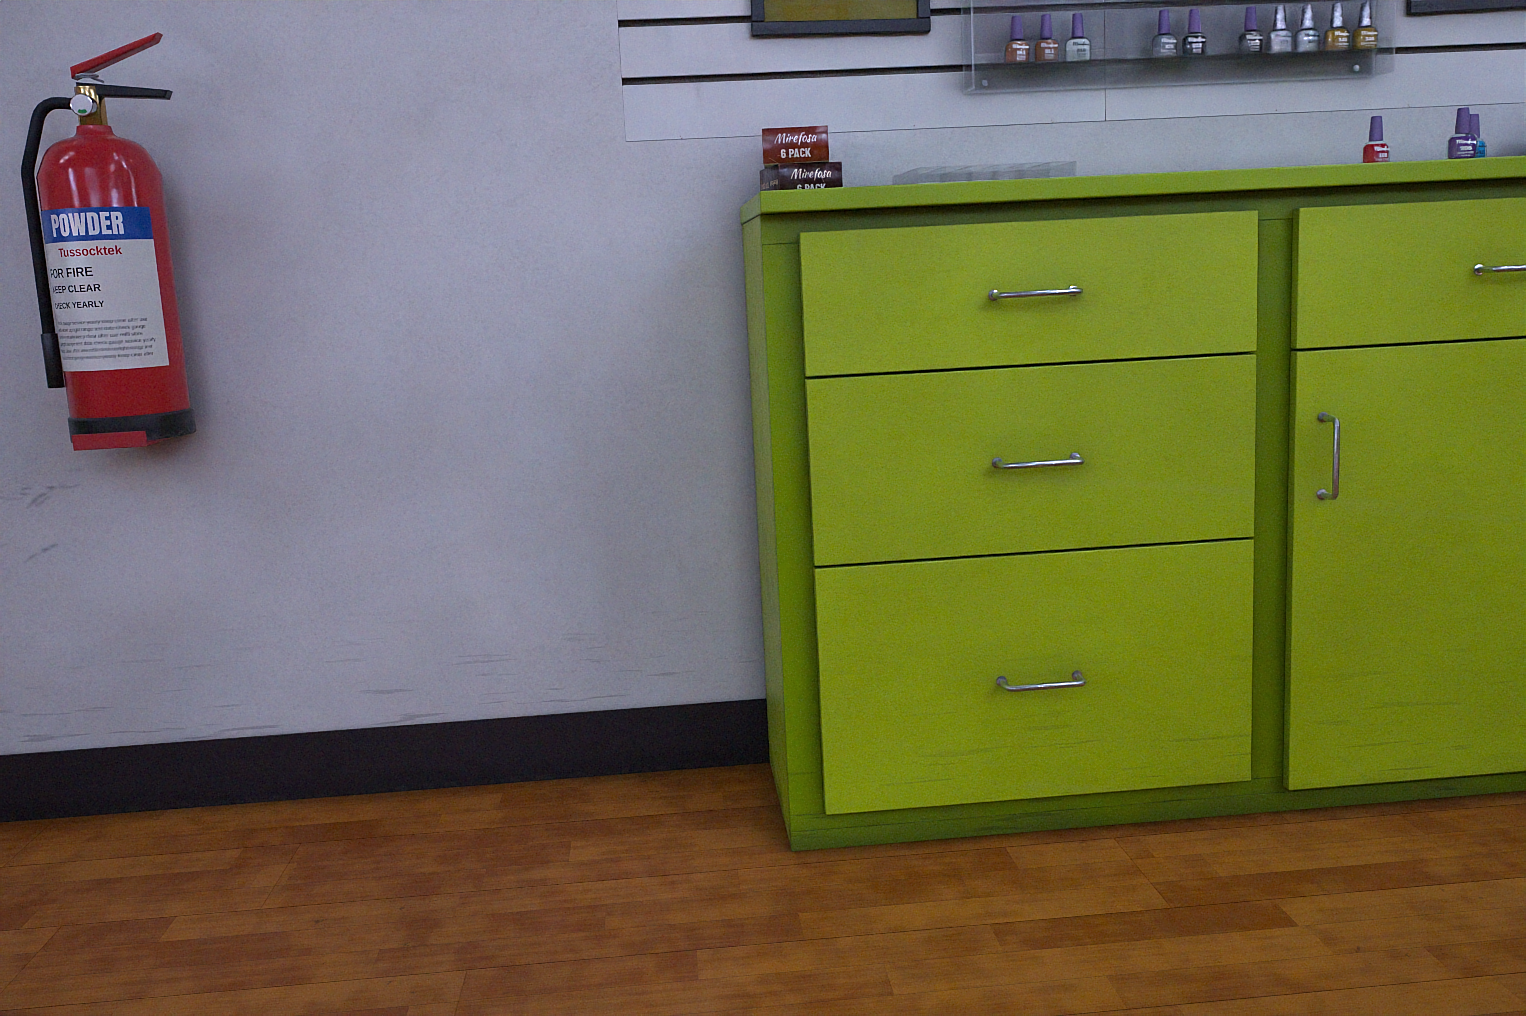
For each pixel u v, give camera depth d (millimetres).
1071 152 1906
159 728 1935
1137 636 1673
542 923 1547
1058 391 1613
